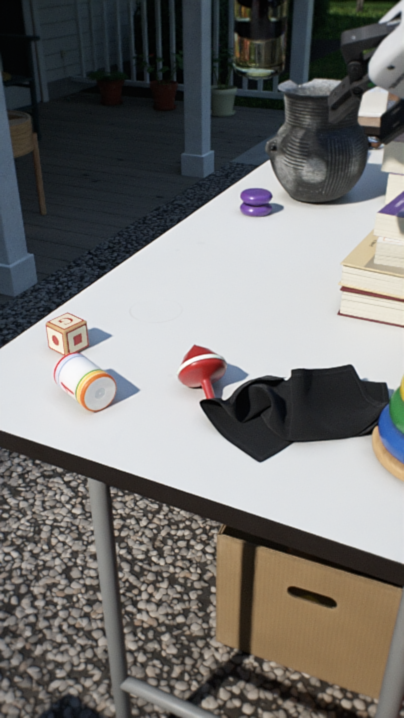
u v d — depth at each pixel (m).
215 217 1.128
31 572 1.432
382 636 1.104
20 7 5.178
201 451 0.611
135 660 1.255
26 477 1.686
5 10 5.047
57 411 0.665
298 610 1.152
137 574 1.425
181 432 0.635
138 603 1.363
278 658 1.236
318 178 1.117
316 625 1.153
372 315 0.815
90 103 5.582
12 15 5.122
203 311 0.842
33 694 1.199
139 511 1.583
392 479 0.578
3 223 2.418
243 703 1.183
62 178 3.816
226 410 0.629
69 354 0.679
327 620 1.136
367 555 0.508
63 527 1.541
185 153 3.795
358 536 0.523
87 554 1.471
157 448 0.615
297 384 0.615
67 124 4.945
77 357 0.674
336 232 1.067
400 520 0.537
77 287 2.611
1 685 1.214
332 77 6.570
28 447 0.629
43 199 3.260
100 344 0.775
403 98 0.552
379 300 0.802
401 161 1.146
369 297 0.806
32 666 1.246
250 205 1.130
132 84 5.666
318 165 1.105
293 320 0.821
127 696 0.992
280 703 1.183
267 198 1.114
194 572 1.429
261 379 0.664
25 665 1.245
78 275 2.699
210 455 0.606
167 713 1.168
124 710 1.004
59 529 1.536
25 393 0.692
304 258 0.981
